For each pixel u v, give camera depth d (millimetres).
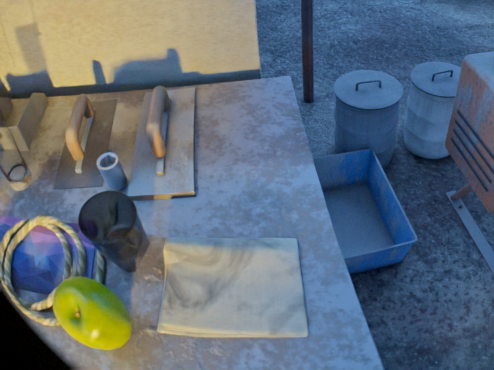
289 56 2581
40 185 458
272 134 657
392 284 1194
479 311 1070
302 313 366
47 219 384
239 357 304
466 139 926
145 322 316
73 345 245
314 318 365
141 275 376
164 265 399
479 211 1498
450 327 1022
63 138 570
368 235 1393
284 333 338
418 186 1635
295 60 2540
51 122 601
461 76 932
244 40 813
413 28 3039
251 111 709
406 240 1256
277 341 332
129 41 734
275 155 612
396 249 1189
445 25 3117
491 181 819
